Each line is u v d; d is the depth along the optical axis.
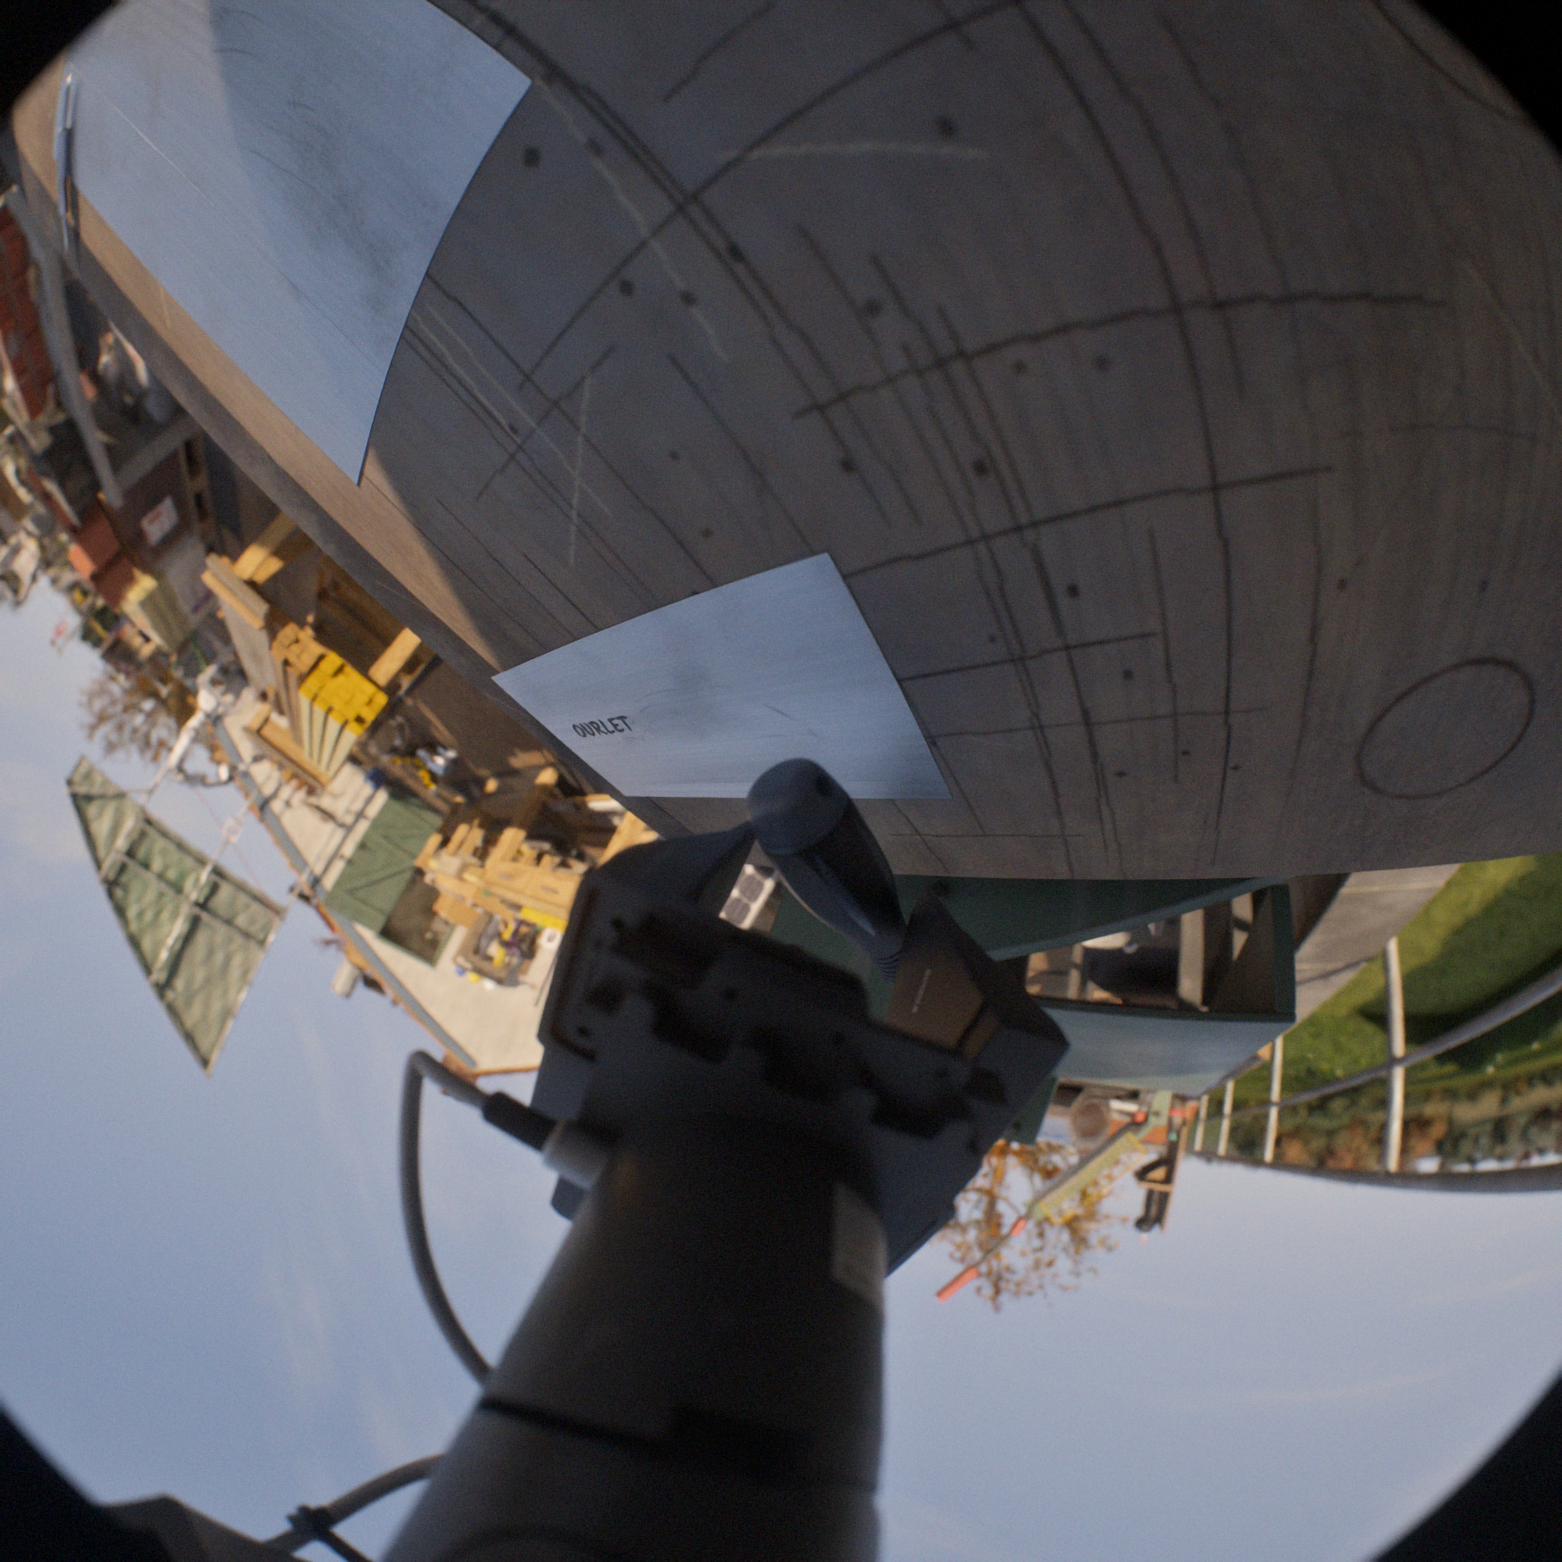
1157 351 0.069
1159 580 0.110
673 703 0.249
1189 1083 0.472
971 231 0.065
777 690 0.212
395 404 0.140
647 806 0.386
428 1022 6.220
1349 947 0.731
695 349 0.106
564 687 0.275
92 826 3.034
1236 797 0.157
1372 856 0.140
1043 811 0.214
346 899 5.507
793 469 0.128
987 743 0.192
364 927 5.704
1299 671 0.106
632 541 0.170
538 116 0.056
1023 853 0.250
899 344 0.091
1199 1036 0.276
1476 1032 0.292
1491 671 0.062
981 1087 0.080
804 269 0.082
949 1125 0.072
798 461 0.125
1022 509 0.113
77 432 0.524
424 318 0.108
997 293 0.074
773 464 0.128
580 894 0.095
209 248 0.072
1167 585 0.110
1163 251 0.052
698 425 0.125
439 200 0.074
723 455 0.131
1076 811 0.205
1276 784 0.142
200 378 0.135
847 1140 0.075
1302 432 0.063
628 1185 0.064
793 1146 0.072
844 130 0.054
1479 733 0.075
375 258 0.089
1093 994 2.452
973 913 0.355
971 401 0.096
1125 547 0.108
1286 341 0.052
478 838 3.951
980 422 0.099
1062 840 0.227
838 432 0.114
